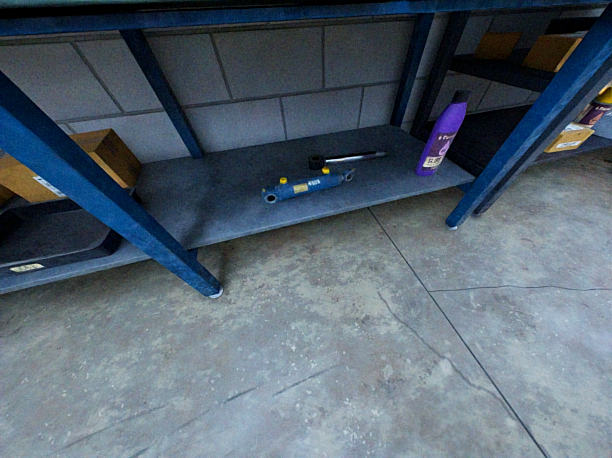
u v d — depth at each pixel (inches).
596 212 33.04
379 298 24.46
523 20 33.65
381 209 35.25
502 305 23.41
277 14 8.38
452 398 18.03
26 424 17.79
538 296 23.98
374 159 29.57
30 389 19.49
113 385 19.49
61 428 17.54
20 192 22.03
